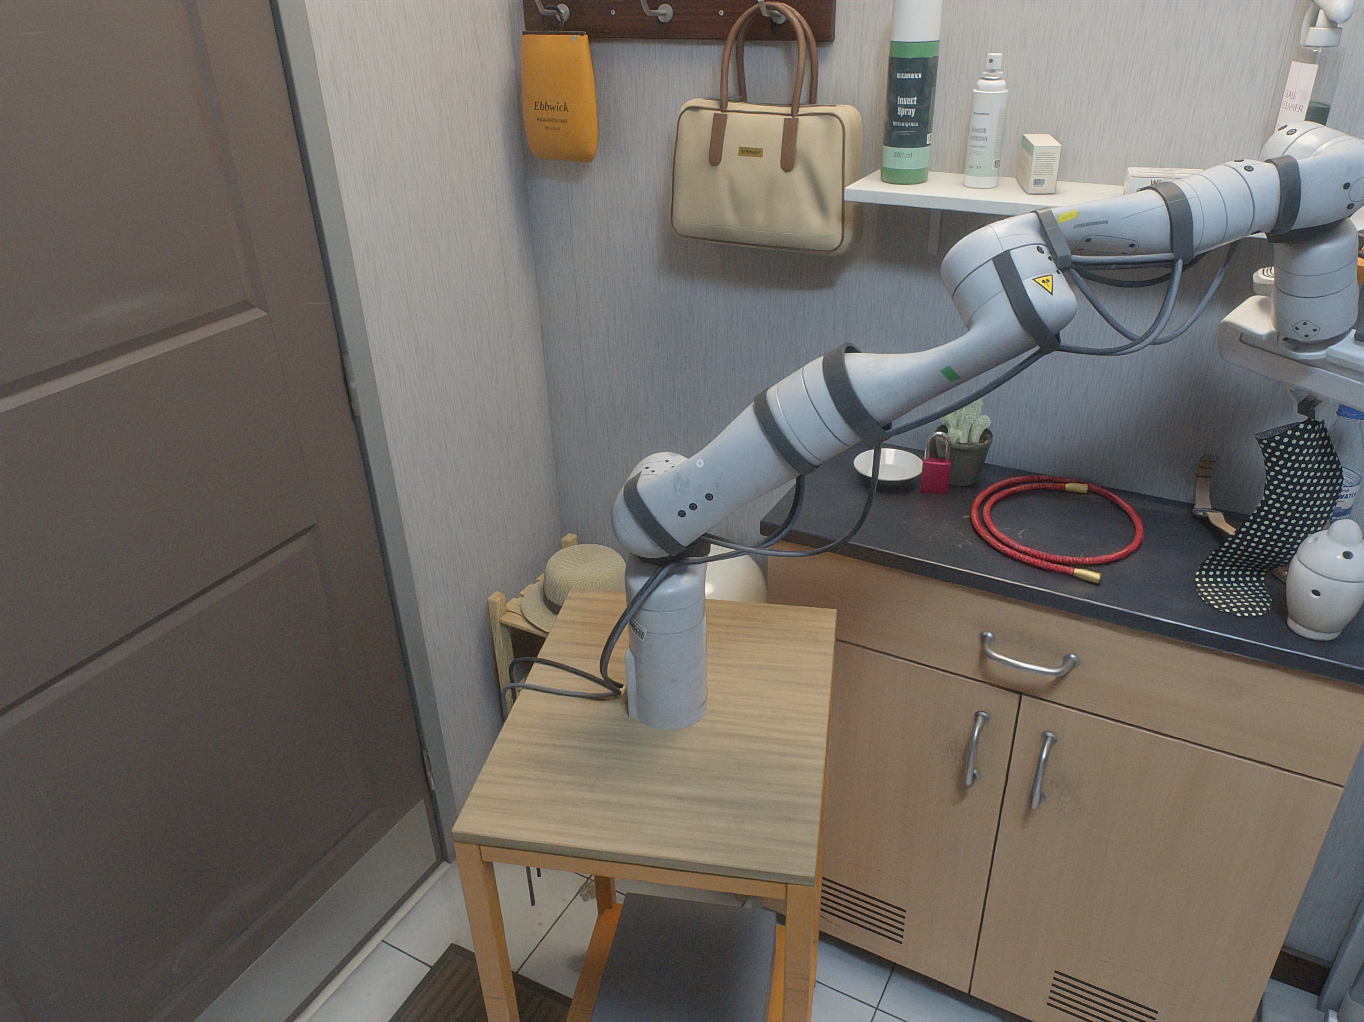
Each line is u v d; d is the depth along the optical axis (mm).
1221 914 1378
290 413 1453
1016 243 860
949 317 1538
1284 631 1192
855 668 1501
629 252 1767
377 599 1700
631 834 1059
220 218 1287
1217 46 1226
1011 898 1551
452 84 1594
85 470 1201
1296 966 1729
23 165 1069
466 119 1639
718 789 1112
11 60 1038
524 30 1675
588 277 1833
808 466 983
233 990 1598
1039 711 1377
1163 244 893
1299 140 907
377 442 1604
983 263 865
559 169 1762
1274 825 1280
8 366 1099
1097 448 1516
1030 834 1478
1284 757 1233
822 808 1557
